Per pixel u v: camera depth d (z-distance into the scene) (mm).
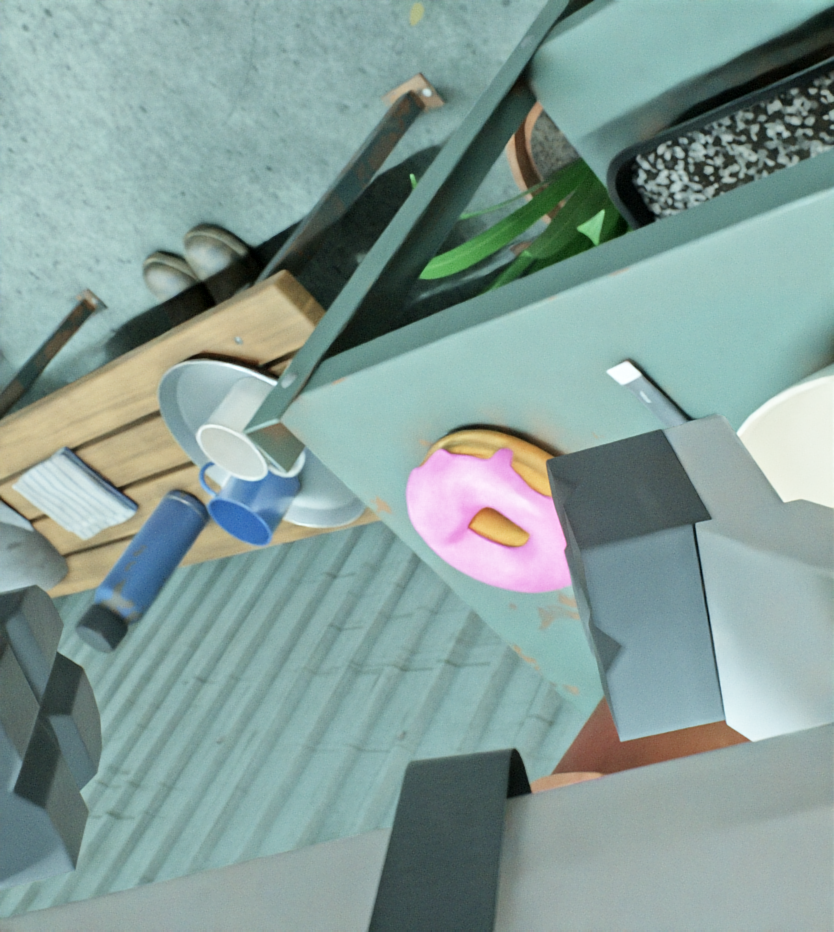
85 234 2180
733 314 493
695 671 93
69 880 1580
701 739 570
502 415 607
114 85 1858
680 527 87
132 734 1766
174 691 1796
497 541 645
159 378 1518
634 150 838
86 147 1997
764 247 462
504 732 1197
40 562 2058
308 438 702
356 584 1615
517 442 603
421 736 1287
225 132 1827
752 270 472
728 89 820
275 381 1383
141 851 1524
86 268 2258
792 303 476
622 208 880
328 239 1904
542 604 724
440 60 1556
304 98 1707
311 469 1517
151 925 54
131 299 2269
